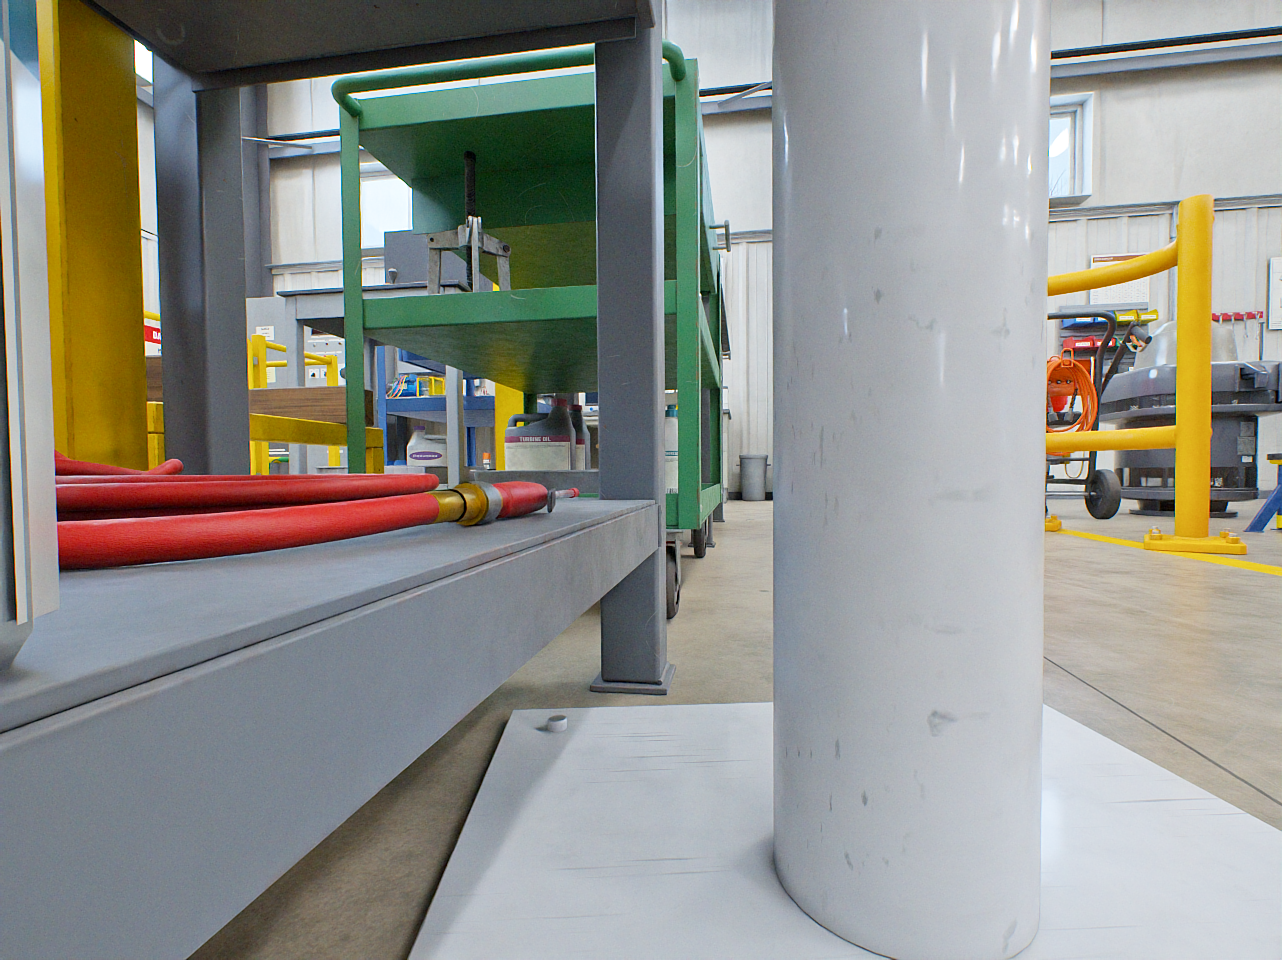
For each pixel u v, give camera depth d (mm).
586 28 675
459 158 1150
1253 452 3024
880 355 290
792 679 335
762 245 5428
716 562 1694
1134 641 885
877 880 299
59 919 88
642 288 684
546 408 2708
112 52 780
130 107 803
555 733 559
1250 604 1118
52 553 97
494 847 389
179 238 777
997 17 279
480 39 695
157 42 686
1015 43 282
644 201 681
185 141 771
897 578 290
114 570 199
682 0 5599
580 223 1205
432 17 652
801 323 321
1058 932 314
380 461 1561
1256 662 785
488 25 664
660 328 712
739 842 392
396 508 276
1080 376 2888
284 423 1237
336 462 4082
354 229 1058
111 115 779
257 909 353
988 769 289
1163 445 2187
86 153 749
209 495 382
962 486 284
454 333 1099
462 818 444
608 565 439
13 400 88
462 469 1904
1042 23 293
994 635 288
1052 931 314
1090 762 495
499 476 1086
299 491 415
